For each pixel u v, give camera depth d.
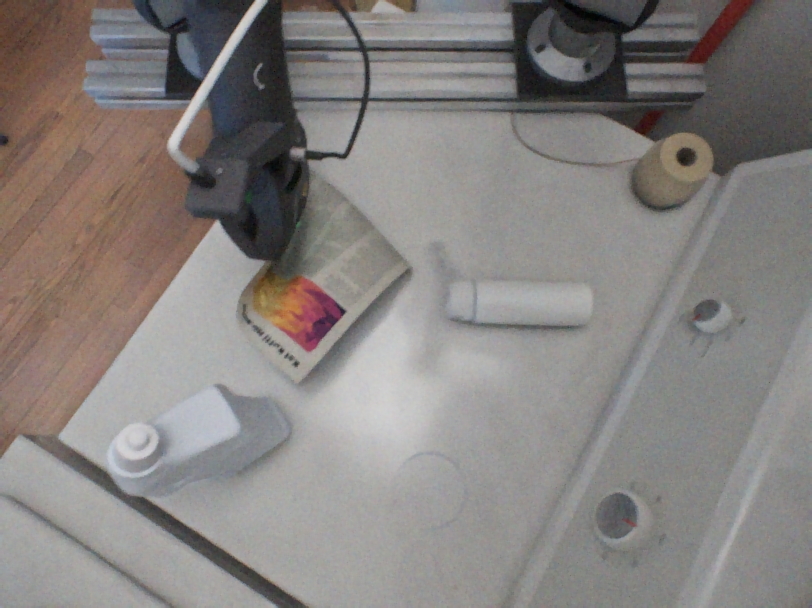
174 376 0.581
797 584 0.390
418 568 0.541
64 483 0.555
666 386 0.513
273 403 0.553
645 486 0.470
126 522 0.547
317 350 0.498
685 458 0.456
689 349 0.517
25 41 1.718
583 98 0.616
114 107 0.647
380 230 0.621
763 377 0.444
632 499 0.453
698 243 0.589
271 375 0.582
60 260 1.559
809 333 0.436
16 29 1.726
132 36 0.628
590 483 0.518
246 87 0.374
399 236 0.620
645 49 0.660
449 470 0.563
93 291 1.540
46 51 1.711
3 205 1.594
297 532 0.547
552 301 0.554
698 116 0.837
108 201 1.602
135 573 0.537
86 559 0.521
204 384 0.579
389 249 0.574
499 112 0.657
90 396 0.576
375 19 0.637
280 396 0.577
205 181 0.310
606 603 0.438
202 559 0.542
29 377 1.483
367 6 1.007
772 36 0.671
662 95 0.628
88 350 1.502
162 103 0.639
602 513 0.467
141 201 1.603
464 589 0.537
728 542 0.396
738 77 0.743
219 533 0.546
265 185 0.418
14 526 0.525
